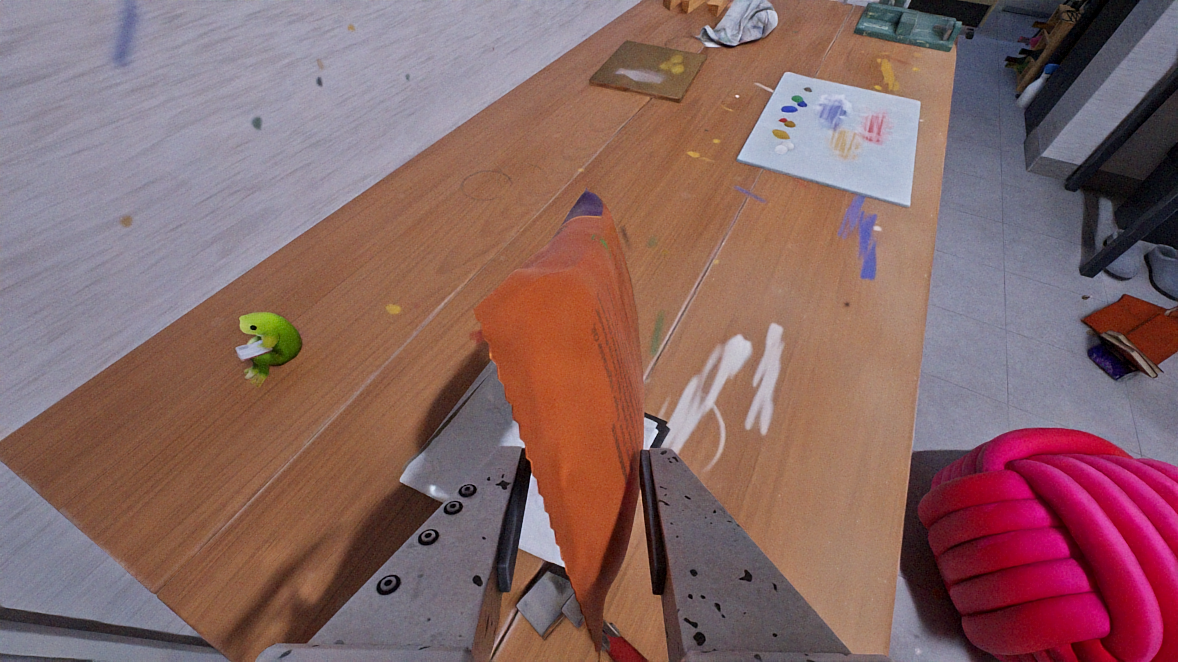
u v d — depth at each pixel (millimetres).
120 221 409
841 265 551
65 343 409
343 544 348
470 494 94
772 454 401
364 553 344
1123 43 1833
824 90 825
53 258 381
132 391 424
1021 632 788
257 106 470
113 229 407
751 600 73
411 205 603
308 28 484
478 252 550
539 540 326
